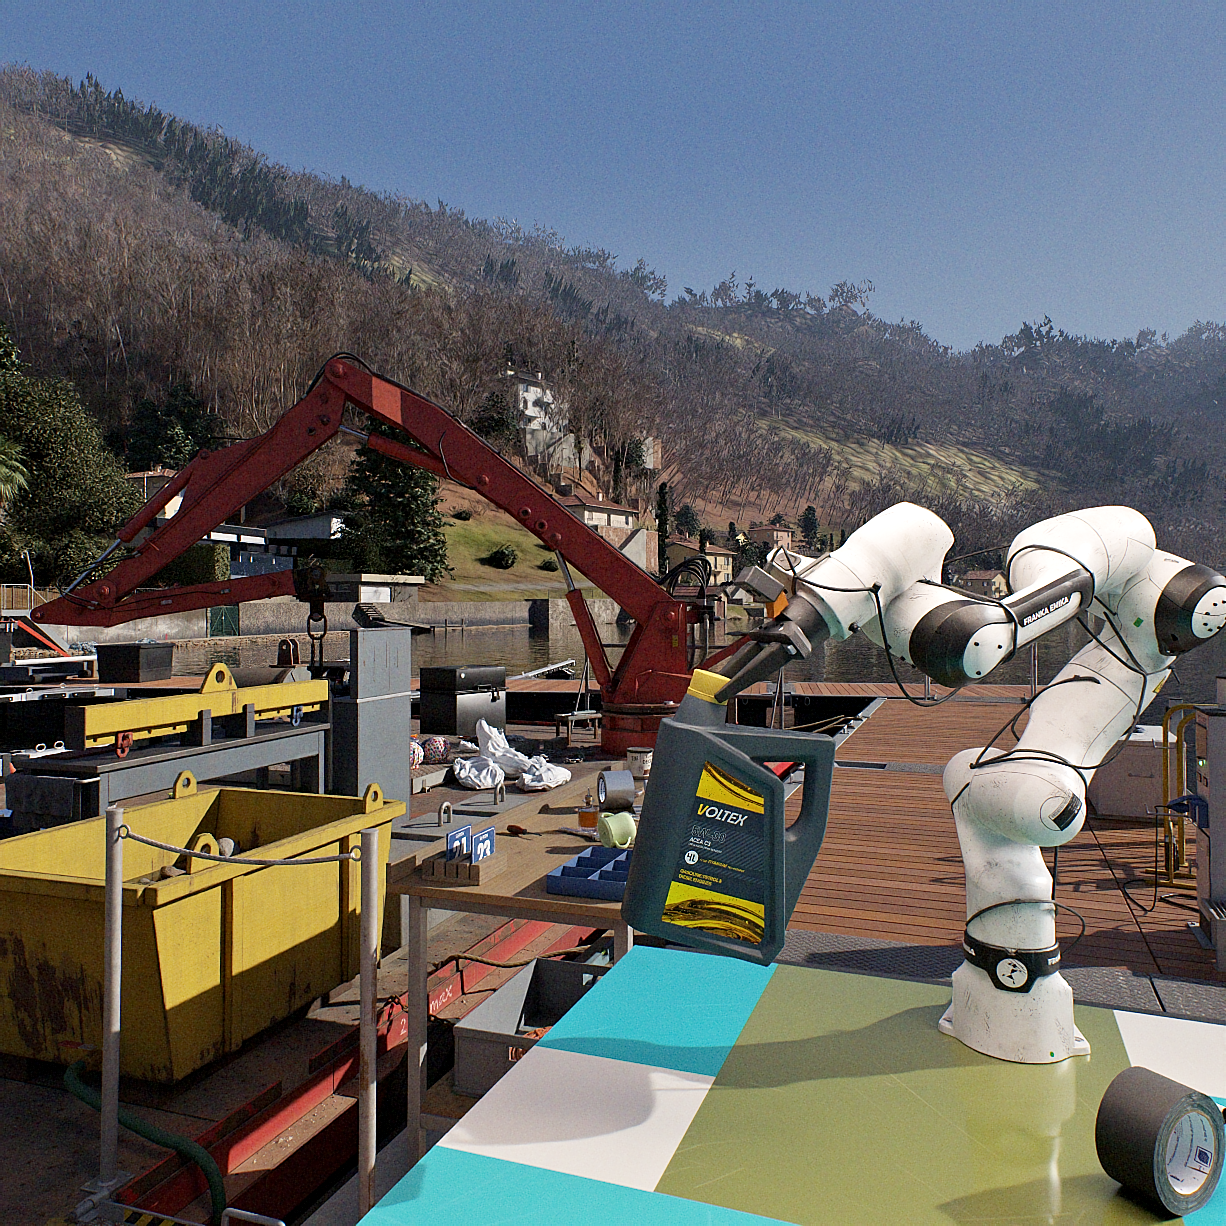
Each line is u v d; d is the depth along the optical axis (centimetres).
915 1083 125.4
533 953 455.4
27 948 305.1
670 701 977.1
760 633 114.7
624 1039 137.4
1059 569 117.7
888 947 433.5
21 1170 269.7
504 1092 122.8
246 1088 311.3
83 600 880.6
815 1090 123.4
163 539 900.0
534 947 463.2
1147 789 682.1
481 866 244.9
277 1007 334.4
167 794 791.2
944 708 1426.0
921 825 673.0
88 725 430.7
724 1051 133.8
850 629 111.0
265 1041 343.3
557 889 236.1
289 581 923.1
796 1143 111.5
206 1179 275.6
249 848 419.1
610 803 330.4
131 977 291.9
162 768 467.0
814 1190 102.8
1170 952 432.8
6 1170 269.9
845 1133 113.6
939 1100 121.2
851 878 543.0
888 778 853.6
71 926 297.1
